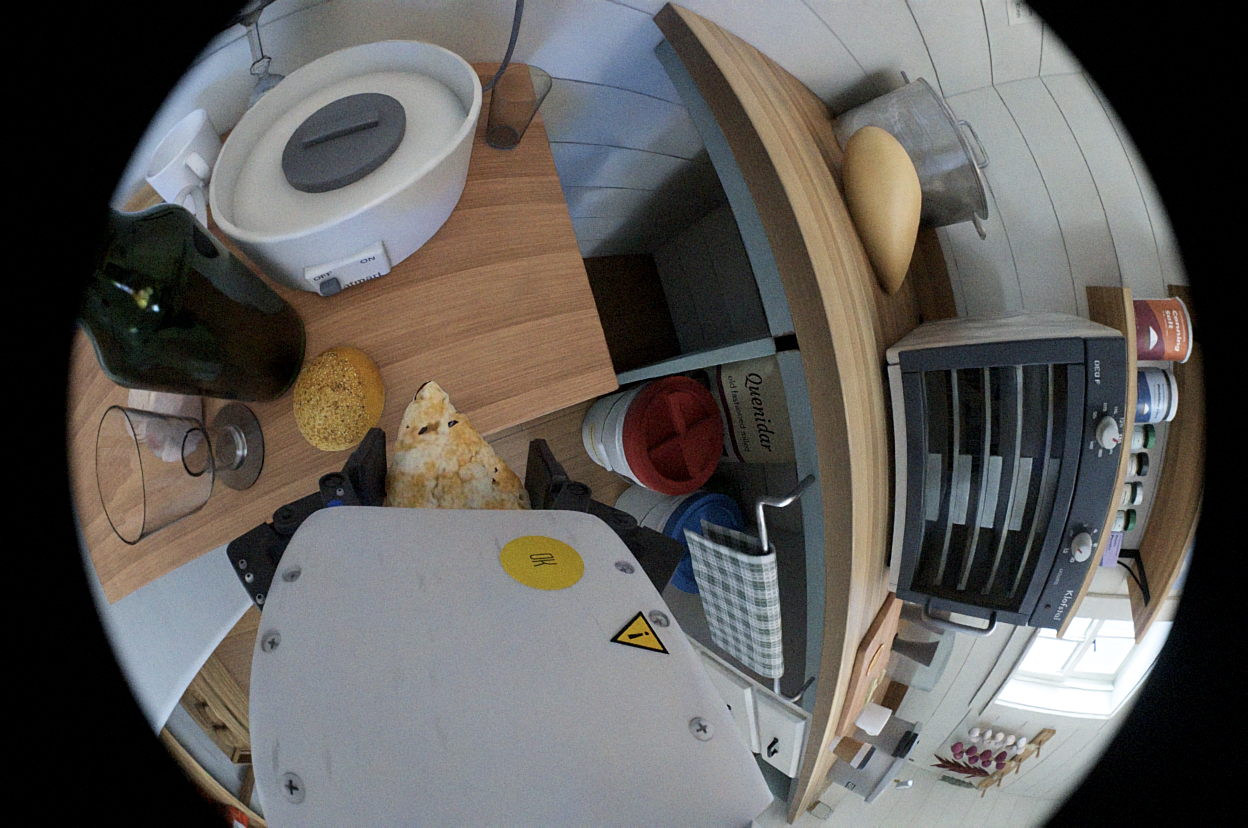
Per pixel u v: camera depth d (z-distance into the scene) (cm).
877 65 20.8
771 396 80.9
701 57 18.3
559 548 7.8
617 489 114.0
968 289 40.2
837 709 34.4
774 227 23.2
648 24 19.3
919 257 46.4
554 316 26.3
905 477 29.0
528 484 15.6
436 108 13.8
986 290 36.5
